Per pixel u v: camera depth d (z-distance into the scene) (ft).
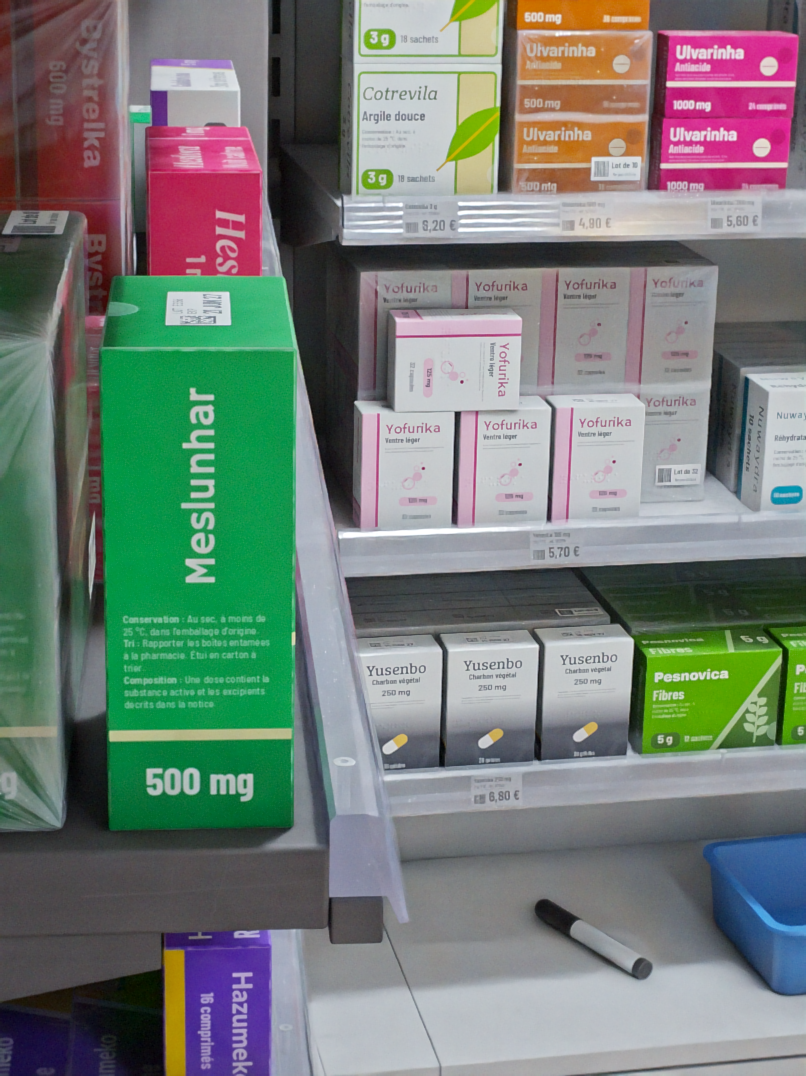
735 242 6.406
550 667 5.662
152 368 1.648
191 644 1.717
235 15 4.767
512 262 5.570
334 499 5.715
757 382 5.624
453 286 5.466
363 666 5.554
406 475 5.424
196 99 3.631
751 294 6.464
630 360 5.616
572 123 5.237
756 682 5.792
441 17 5.102
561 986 6.087
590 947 6.262
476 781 5.637
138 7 4.743
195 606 1.708
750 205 5.310
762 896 6.493
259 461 1.677
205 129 2.442
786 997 6.058
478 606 5.889
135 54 4.773
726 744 5.830
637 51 5.214
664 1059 5.823
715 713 5.795
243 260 2.212
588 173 5.282
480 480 5.468
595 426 5.480
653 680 5.729
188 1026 2.185
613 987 6.088
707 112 5.293
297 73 6.009
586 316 5.557
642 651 5.746
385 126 5.149
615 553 5.527
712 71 5.264
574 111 5.229
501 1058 5.732
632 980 6.127
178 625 1.712
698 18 6.182
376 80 5.113
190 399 1.657
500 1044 5.796
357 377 5.514
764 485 5.621
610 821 6.907
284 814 1.768
